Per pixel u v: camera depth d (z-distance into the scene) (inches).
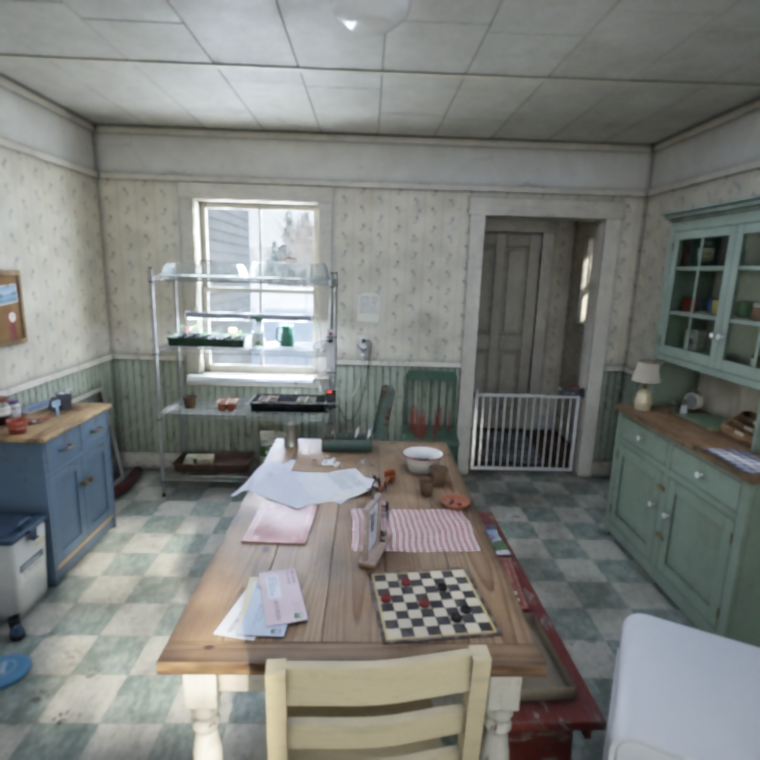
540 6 74.31
